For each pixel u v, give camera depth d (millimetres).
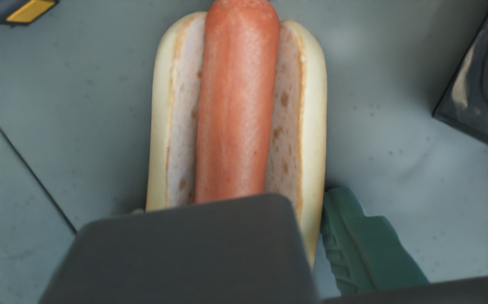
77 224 196
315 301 61
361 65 184
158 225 84
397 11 181
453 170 189
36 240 198
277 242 73
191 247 75
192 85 160
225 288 64
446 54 183
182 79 156
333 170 190
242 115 150
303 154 158
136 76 187
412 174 190
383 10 181
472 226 193
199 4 182
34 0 161
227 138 152
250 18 145
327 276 197
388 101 186
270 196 87
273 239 74
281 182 168
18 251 199
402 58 183
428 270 196
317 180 163
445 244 194
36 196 195
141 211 93
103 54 186
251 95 150
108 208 195
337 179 191
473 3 180
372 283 128
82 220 196
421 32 182
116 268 73
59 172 193
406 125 187
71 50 186
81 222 196
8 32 186
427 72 184
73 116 190
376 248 141
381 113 187
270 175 173
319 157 161
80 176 193
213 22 148
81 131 191
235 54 147
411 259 135
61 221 196
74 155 192
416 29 182
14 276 200
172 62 153
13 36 186
